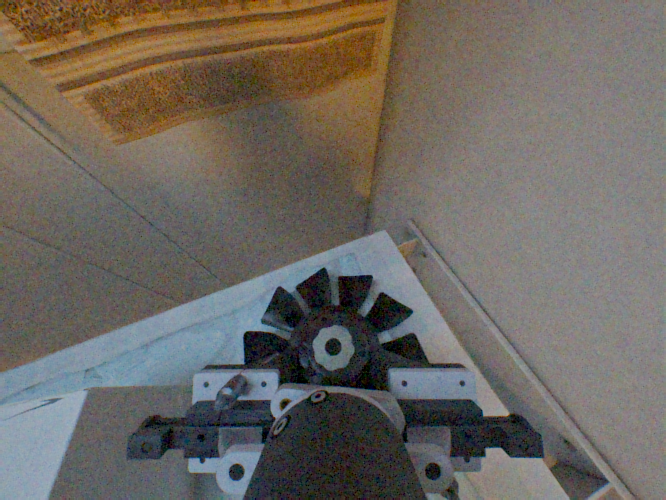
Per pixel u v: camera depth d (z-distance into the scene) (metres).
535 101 0.158
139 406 0.139
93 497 0.107
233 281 0.558
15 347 0.442
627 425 0.177
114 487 0.117
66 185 0.257
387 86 0.302
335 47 0.190
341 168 0.397
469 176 0.230
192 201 0.335
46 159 0.232
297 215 0.452
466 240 0.266
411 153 0.304
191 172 0.300
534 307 0.214
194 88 0.176
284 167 0.350
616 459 0.194
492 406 0.191
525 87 0.160
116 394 0.126
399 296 0.246
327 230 0.539
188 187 0.315
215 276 0.472
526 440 0.090
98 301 0.428
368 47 0.209
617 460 0.194
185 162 0.286
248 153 0.309
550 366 0.221
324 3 0.166
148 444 0.090
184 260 0.429
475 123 0.204
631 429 0.175
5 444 0.103
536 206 0.181
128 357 0.224
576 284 0.174
